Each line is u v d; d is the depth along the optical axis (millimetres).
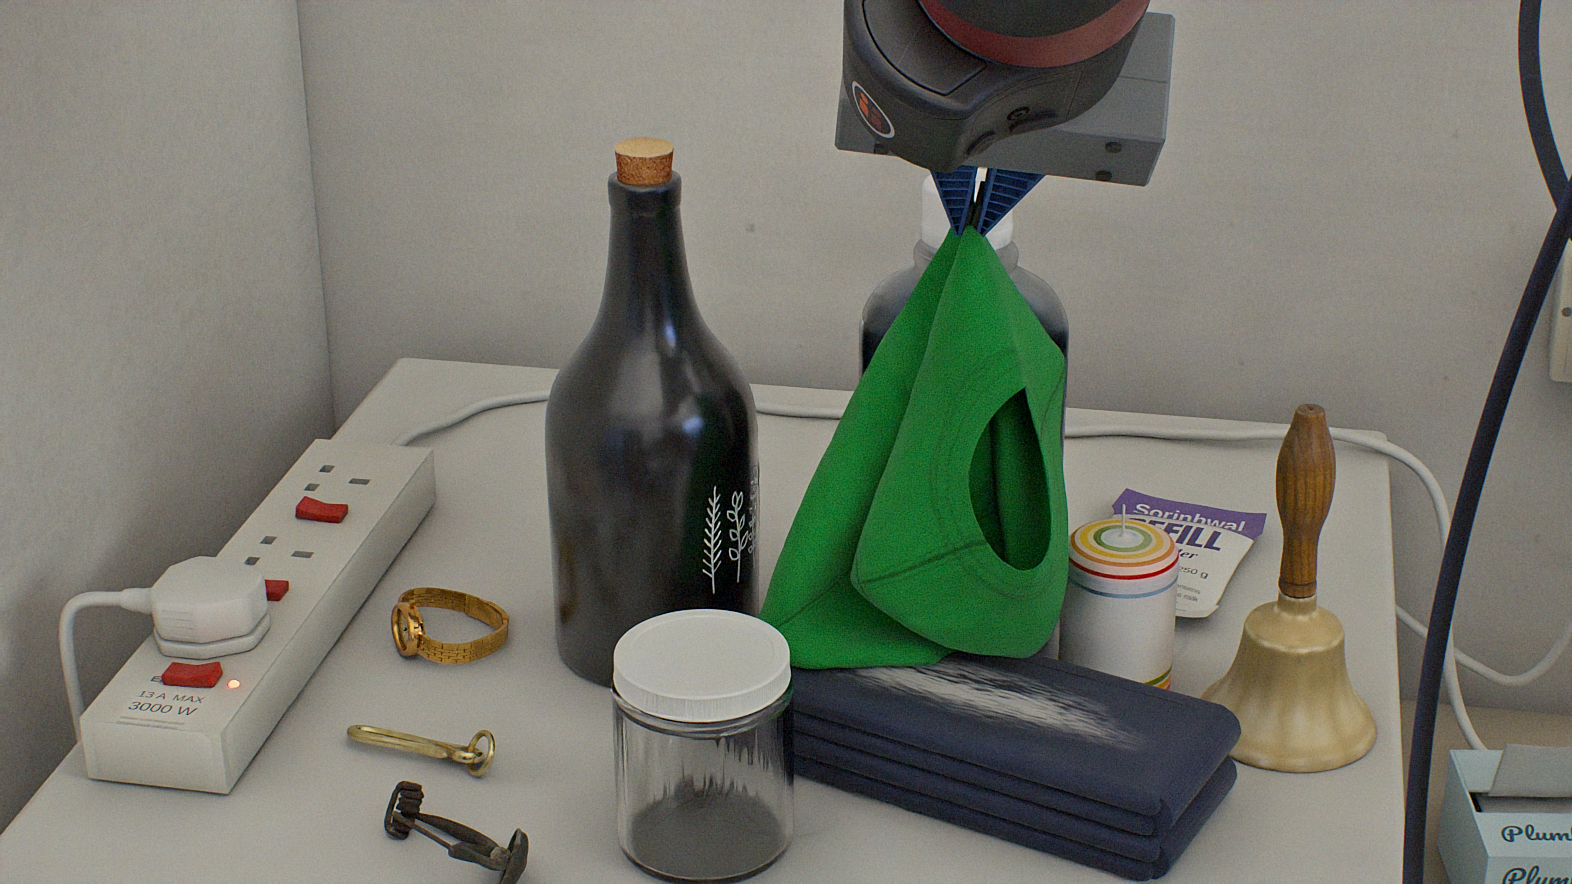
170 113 1316
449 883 1032
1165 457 1391
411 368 1509
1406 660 1523
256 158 1435
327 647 1193
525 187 1503
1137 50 895
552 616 1233
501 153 1496
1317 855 1045
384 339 1567
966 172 975
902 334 1059
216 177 1382
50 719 1235
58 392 1216
